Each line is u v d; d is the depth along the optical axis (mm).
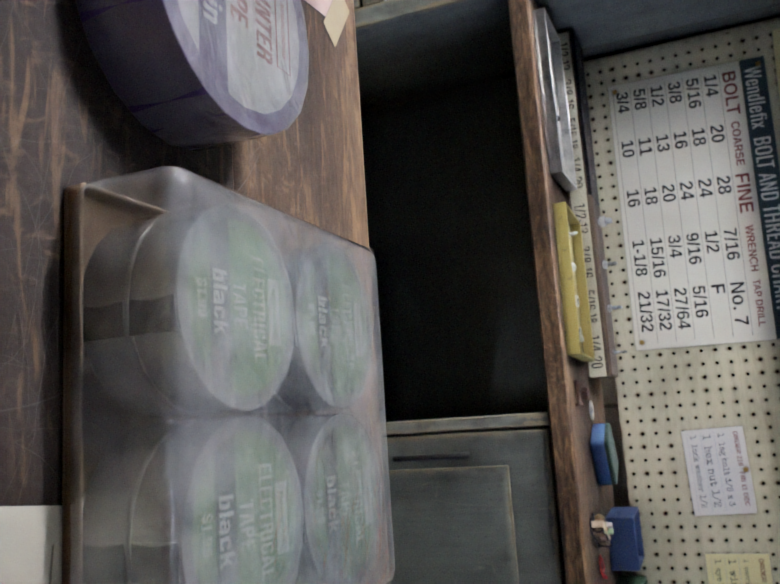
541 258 1315
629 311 1603
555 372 1282
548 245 1313
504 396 1685
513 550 1277
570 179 1501
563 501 1250
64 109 278
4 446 238
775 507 1458
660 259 1591
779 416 1475
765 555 1452
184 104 305
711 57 1607
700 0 1503
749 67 1574
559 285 1316
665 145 1616
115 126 302
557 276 1310
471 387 1716
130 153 308
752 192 1542
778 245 1512
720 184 1566
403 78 1759
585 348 1436
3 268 245
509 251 1723
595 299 1477
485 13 1498
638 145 1637
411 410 1761
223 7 315
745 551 1467
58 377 260
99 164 291
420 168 1830
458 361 1734
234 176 380
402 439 1377
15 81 259
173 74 294
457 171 1794
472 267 1751
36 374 252
